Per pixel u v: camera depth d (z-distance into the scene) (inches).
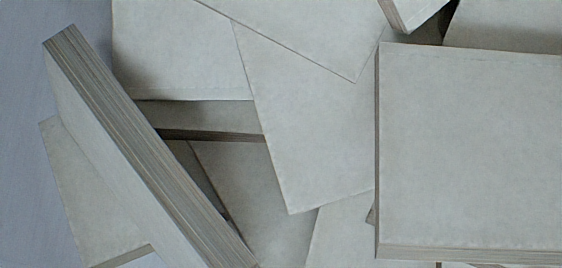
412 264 23.72
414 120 20.52
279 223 25.25
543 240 19.89
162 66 24.12
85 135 24.57
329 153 23.06
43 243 28.11
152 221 23.56
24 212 28.31
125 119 22.70
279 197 25.45
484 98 21.01
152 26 24.04
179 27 24.07
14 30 29.40
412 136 20.35
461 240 19.62
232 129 25.08
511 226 19.90
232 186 25.42
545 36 22.54
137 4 24.00
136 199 23.67
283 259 24.99
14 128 28.81
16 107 28.93
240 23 22.01
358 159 23.10
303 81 23.08
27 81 29.07
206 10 24.06
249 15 21.69
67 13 29.41
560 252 19.97
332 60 21.85
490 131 20.69
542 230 19.97
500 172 20.34
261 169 25.62
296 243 25.14
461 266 22.54
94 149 24.59
